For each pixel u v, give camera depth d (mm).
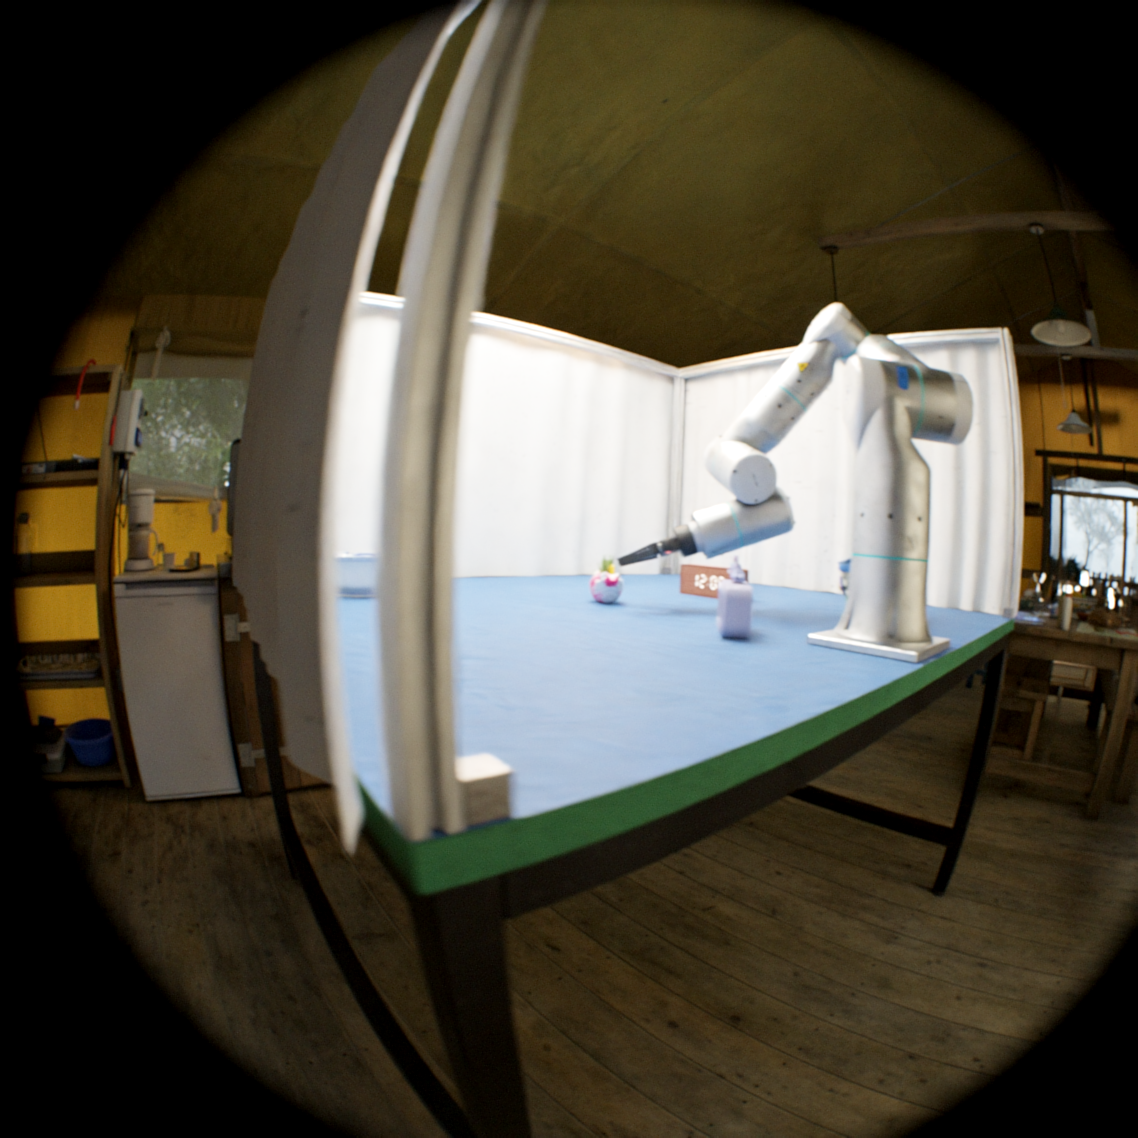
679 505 2150
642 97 1508
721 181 2025
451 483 231
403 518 218
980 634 928
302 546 267
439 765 240
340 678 235
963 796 1282
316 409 257
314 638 268
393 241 1964
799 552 1796
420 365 213
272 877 1238
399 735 226
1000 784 2019
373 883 1342
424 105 1293
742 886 1487
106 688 1356
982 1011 769
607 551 1991
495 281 2450
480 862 256
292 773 1776
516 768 333
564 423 1830
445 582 234
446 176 200
